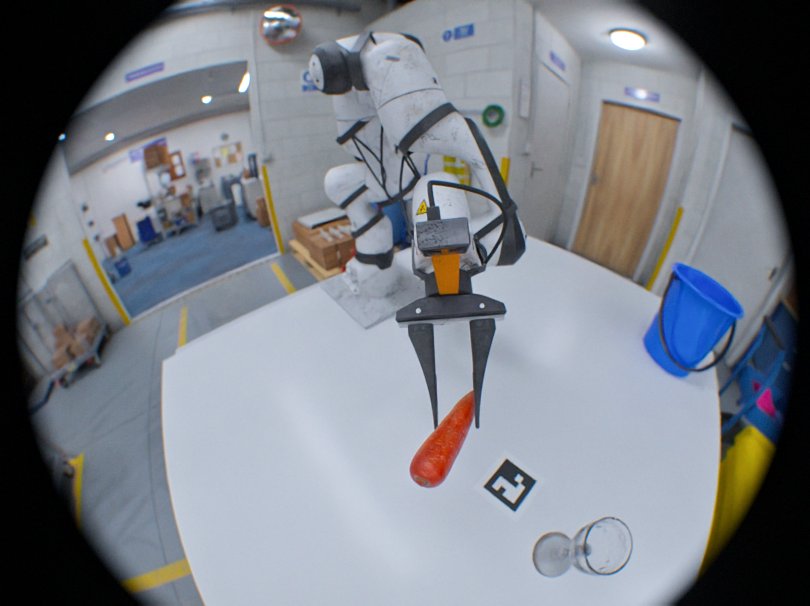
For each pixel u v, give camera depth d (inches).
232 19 39.09
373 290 30.24
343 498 13.72
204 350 23.88
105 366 51.74
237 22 41.19
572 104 72.14
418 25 54.80
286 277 93.52
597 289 33.47
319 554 10.66
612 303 30.53
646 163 67.00
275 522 11.87
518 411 18.69
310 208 109.99
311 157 96.74
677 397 17.08
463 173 75.16
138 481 28.77
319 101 83.45
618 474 13.08
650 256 81.31
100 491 22.60
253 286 89.20
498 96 54.40
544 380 20.94
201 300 82.88
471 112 63.20
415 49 9.34
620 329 26.01
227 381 20.76
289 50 61.45
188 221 173.37
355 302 29.84
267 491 13.48
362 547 11.26
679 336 17.70
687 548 6.40
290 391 20.39
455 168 76.77
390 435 17.53
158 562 18.05
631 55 39.13
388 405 19.60
